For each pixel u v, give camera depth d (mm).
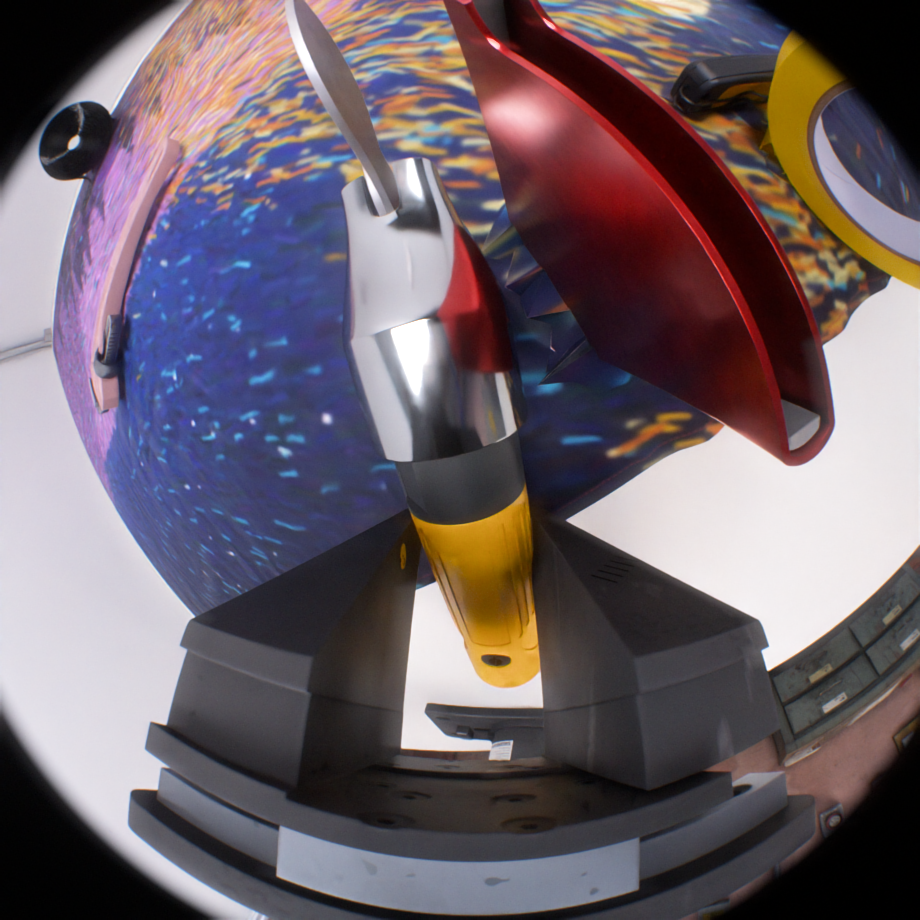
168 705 217
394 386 68
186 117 81
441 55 65
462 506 84
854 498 91
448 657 193
